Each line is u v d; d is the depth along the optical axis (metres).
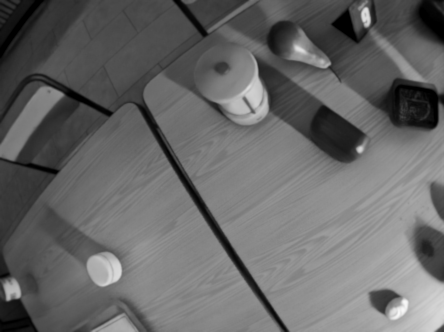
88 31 1.626
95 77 1.546
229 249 0.479
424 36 0.380
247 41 0.484
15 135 0.690
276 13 0.471
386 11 0.406
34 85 1.773
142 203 0.520
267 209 0.452
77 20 1.690
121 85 1.473
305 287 0.423
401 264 0.376
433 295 0.346
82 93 1.569
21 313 1.718
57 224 0.592
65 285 0.577
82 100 0.745
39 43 1.834
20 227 0.648
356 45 0.424
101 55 1.552
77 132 1.551
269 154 0.458
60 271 0.584
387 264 0.384
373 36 0.414
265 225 0.451
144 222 0.516
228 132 0.481
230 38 0.494
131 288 0.517
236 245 0.462
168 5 1.437
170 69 0.525
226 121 0.484
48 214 0.605
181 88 0.514
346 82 0.427
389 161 0.398
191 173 0.495
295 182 0.443
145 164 0.524
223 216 0.473
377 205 0.400
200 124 0.497
